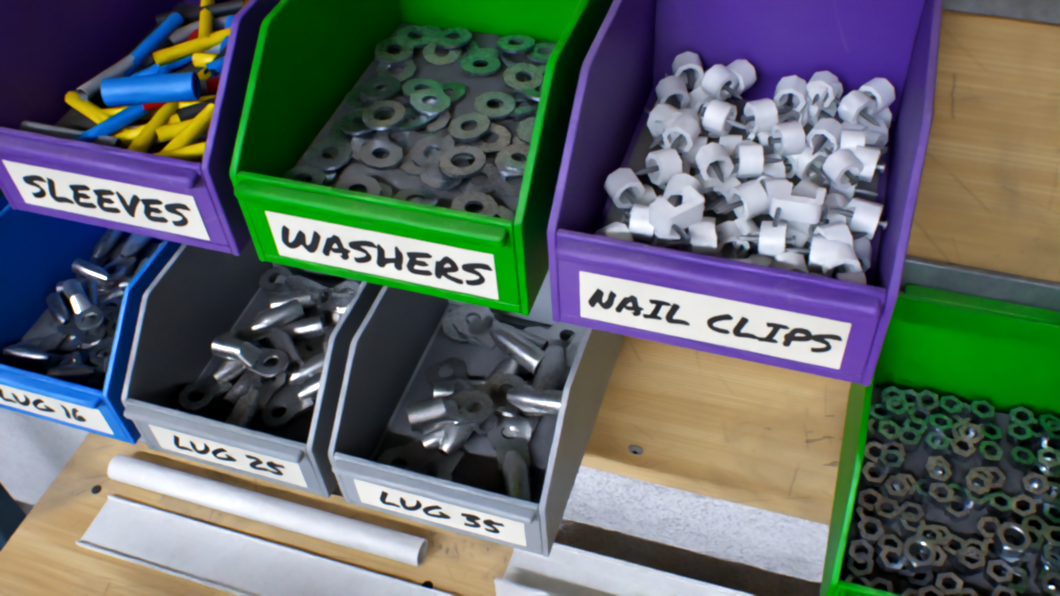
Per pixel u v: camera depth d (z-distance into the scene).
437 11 0.423
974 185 0.417
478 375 0.523
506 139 0.364
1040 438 0.461
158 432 0.493
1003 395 0.479
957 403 0.477
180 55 0.412
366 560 0.720
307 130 0.374
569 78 0.329
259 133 0.342
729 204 0.347
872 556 0.425
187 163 0.339
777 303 0.297
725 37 0.389
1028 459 0.448
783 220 0.339
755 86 0.401
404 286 0.348
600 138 0.340
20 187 0.378
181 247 0.503
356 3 0.391
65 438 0.950
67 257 0.583
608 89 0.337
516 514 0.429
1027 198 0.413
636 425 0.613
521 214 0.308
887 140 0.369
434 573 0.711
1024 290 0.442
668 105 0.366
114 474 0.765
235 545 0.732
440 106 0.375
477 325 0.529
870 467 0.457
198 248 0.515
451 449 0.482
